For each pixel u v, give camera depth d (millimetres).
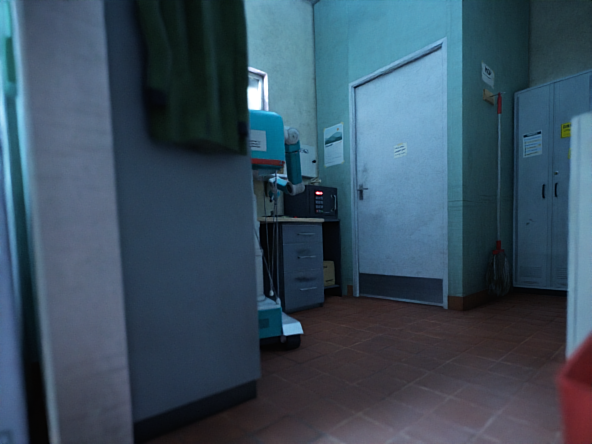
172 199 994
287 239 2515
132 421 936
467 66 2424
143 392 953
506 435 941
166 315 991
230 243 1127
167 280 990
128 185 913
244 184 1157
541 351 1595
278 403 1167
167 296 992
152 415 972
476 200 2598
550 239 2925
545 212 2944
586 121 935
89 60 775
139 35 922
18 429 716
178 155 1002
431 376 1351
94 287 794
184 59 935
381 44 2841
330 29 3252
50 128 730
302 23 3306
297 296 2597
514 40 3073
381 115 2932
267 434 983
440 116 2544
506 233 3073
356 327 2126
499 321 2161
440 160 2567
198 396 1065
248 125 1162
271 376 1404
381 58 2850
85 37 769
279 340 1711
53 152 735
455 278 2504
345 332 2022
